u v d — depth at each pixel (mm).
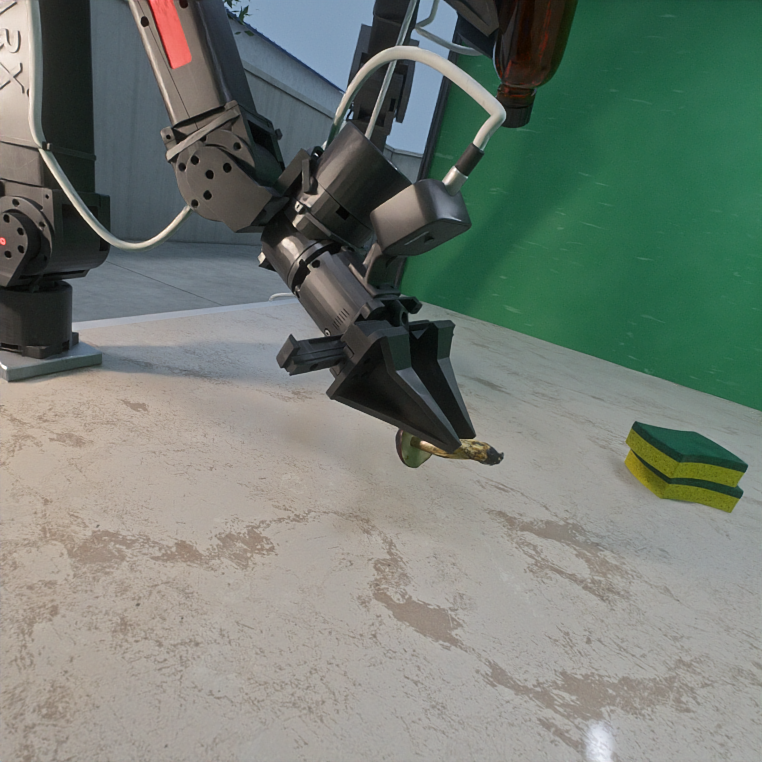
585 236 1006
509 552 315
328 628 226
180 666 192
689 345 965
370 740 182
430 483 375
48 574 217
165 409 386
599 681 233
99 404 368
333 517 306
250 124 311
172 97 300
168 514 273
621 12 898
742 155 860
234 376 482
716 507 454
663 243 947
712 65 855
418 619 244
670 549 365
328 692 196
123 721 169
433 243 287
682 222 924
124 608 210
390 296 298
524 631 253
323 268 300
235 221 305
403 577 270
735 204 880
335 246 314
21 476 273
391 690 204
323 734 180
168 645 199
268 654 206
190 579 233
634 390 839
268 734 176
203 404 409
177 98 299
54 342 398
